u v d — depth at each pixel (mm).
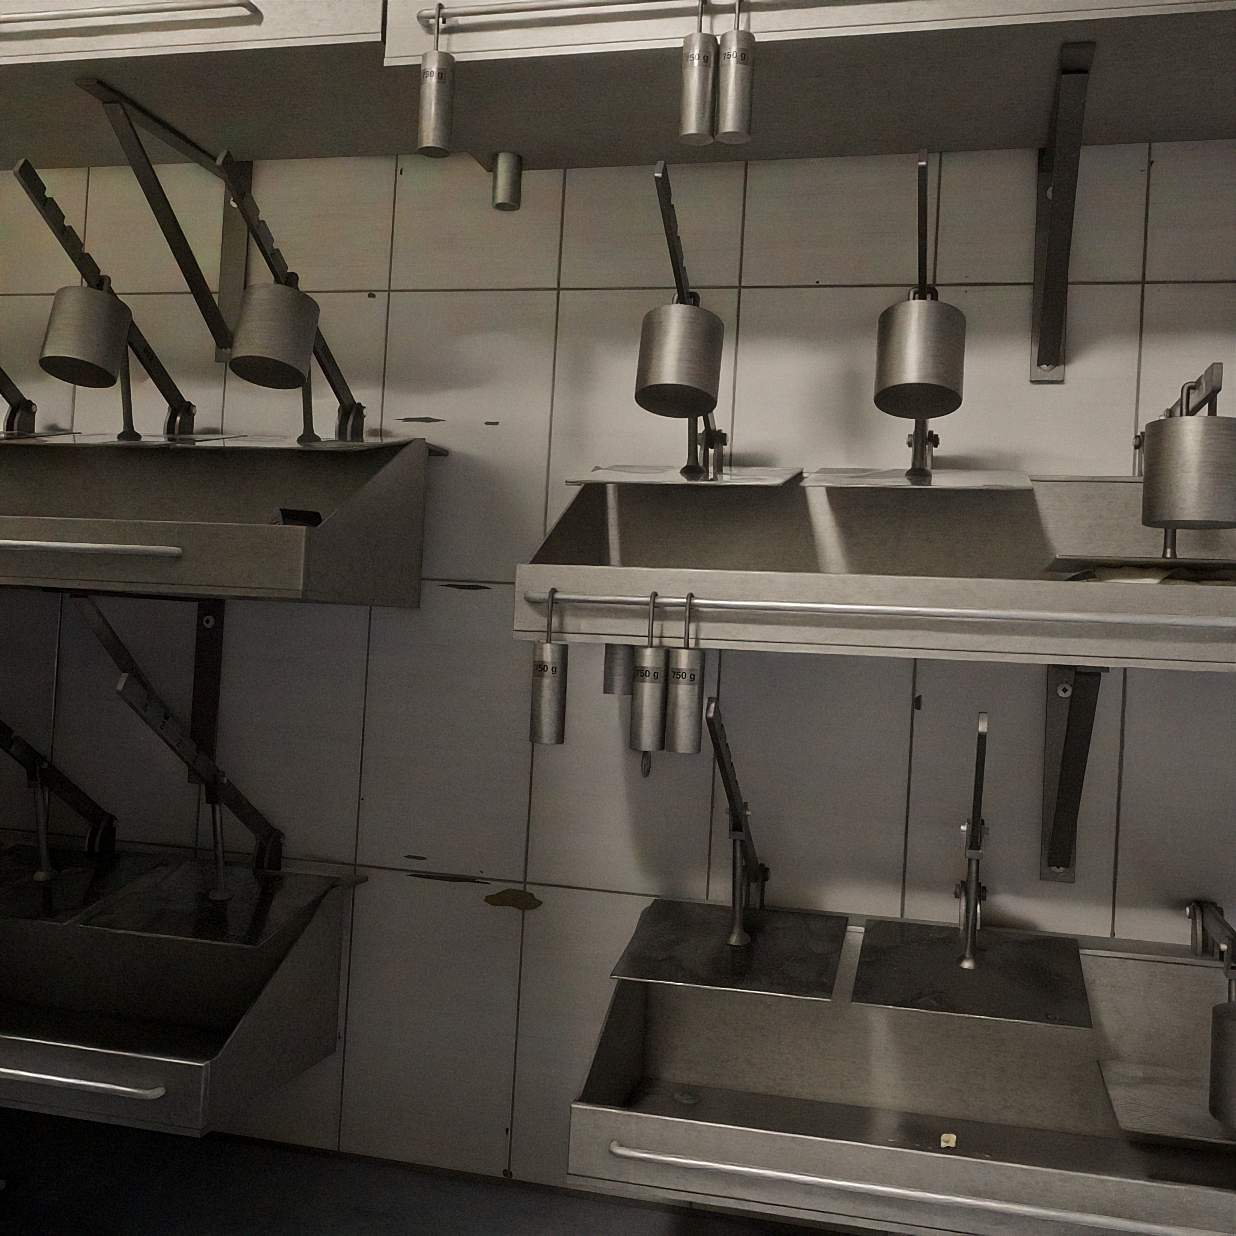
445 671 1823
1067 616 1226
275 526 1450
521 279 1814
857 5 1314
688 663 1299
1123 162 1630
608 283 1784
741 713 1722
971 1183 1251
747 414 1733
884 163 1700
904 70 1389
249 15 1478
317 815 1862
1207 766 1584
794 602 1289
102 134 1767
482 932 1797
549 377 1800
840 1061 1596
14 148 1839
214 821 1694
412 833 1826
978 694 1650
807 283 1719
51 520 1518
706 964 1489
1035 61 1355
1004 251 1660
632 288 1777
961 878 1648
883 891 1671
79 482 1878
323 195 1891
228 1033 1789
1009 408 1653
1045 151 1585
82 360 1628
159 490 1846
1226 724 1580
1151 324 1616
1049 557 1557
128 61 1528
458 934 1806
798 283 1722
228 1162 1798
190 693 1916
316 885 1749
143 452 1854
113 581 1497
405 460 1689
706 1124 1314
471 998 1798
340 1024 1843
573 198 1800
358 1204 1691
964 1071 1561
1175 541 1394
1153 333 1615
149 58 1517
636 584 1349
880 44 1332
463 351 1832
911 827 1665
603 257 1787
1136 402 1618
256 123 1698
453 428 1831
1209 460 1211
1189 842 1586
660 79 1439
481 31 1410
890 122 1527
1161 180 1618
